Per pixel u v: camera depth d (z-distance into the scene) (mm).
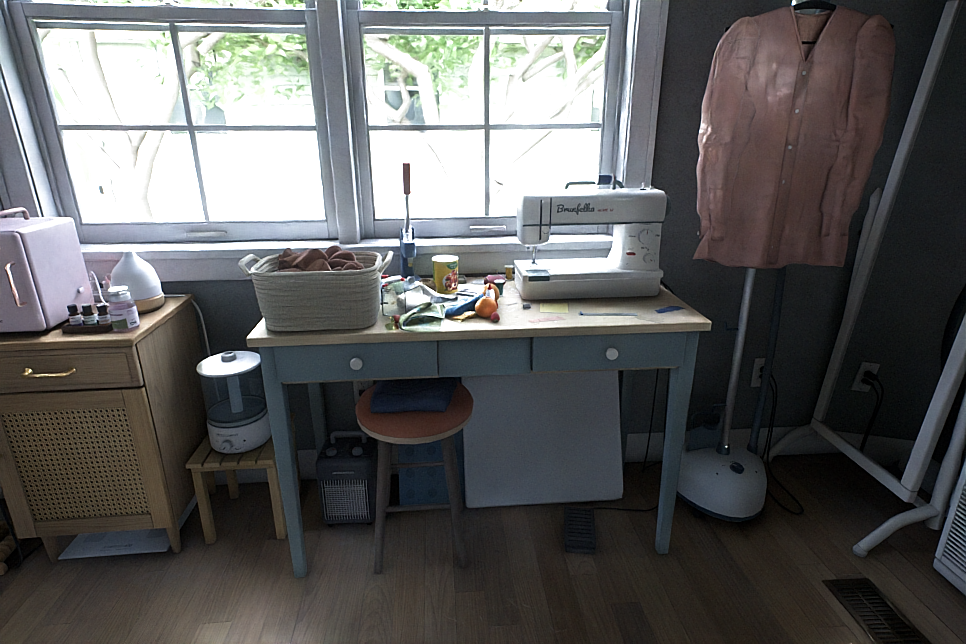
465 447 1890
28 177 1665
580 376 1928
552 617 1492
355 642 1427
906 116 1819
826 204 1550
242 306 1852
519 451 1905
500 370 1462
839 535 1782
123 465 1568
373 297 1389
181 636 1454
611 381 1933
